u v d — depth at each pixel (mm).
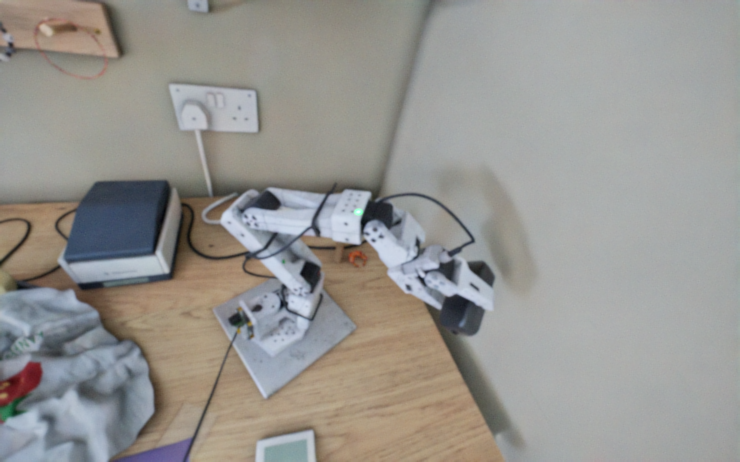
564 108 331
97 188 485
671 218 253
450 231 546
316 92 602
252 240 327
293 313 406
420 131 617
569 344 347
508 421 446
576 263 332
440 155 557
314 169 728
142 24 451
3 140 497
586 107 310
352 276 573
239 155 643
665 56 248
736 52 212
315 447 363
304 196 324
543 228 367
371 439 380
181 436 347
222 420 365
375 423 394
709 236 232
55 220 541
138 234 445
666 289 259
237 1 467
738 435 226
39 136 509
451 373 465
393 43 582
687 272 246
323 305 502
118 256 429
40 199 580
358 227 276
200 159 623
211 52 502
